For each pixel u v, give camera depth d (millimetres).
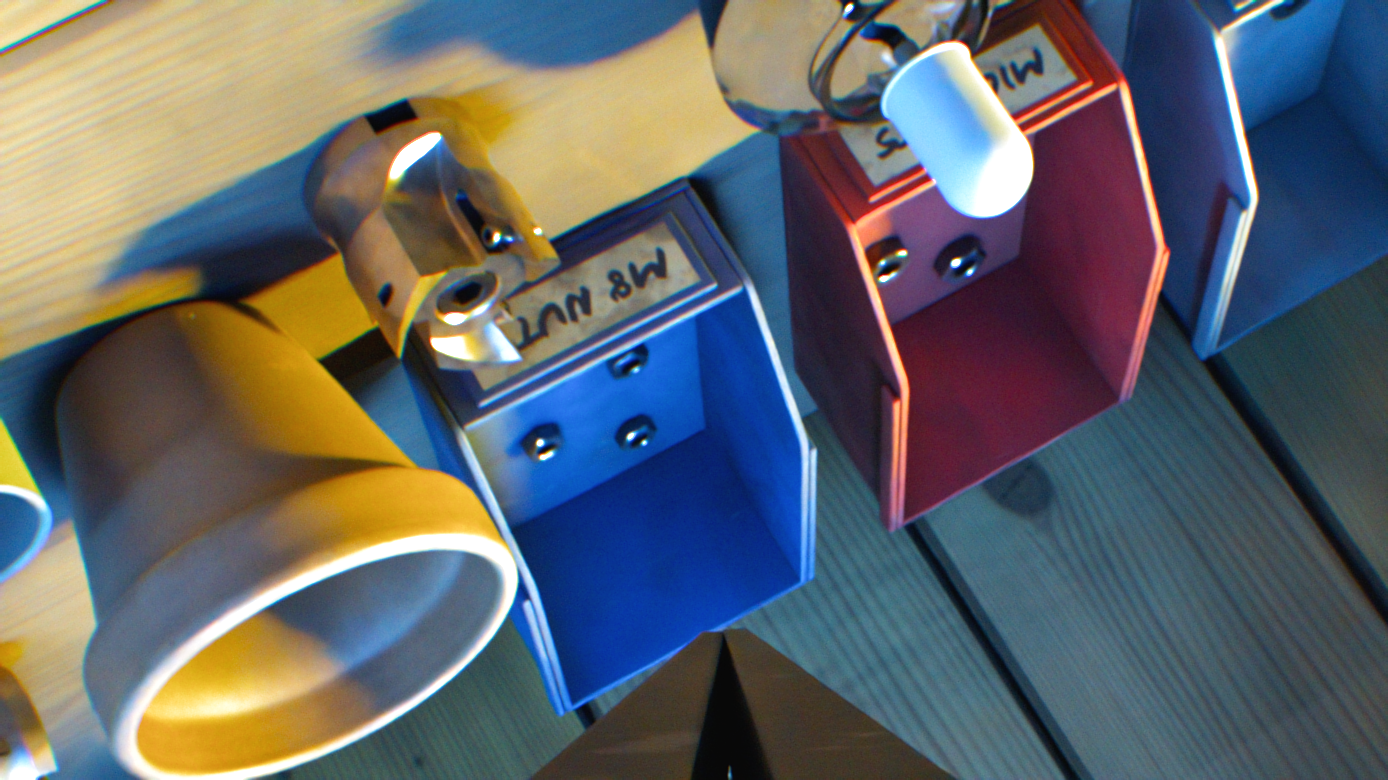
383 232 538
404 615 616
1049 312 811
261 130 527
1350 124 827
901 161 646
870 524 845
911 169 646
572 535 782
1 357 548
